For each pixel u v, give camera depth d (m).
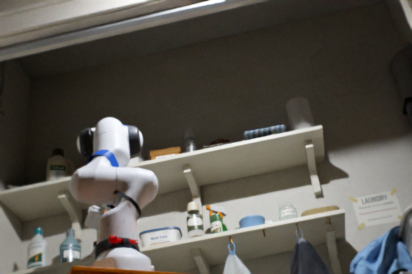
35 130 3.410
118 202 1.767
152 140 3.222
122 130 1.957
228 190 2.979
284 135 2.729
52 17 2.391
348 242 2.725
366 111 3.066
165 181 2.936
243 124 3.166
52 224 3.067
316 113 3.117
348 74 3.207
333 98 3.145
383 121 3.017
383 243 2.190
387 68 3.180
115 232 1.659
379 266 2.115
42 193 2.894
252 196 2.936
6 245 2.880
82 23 2.398
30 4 2.432
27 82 3.566
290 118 2.894
